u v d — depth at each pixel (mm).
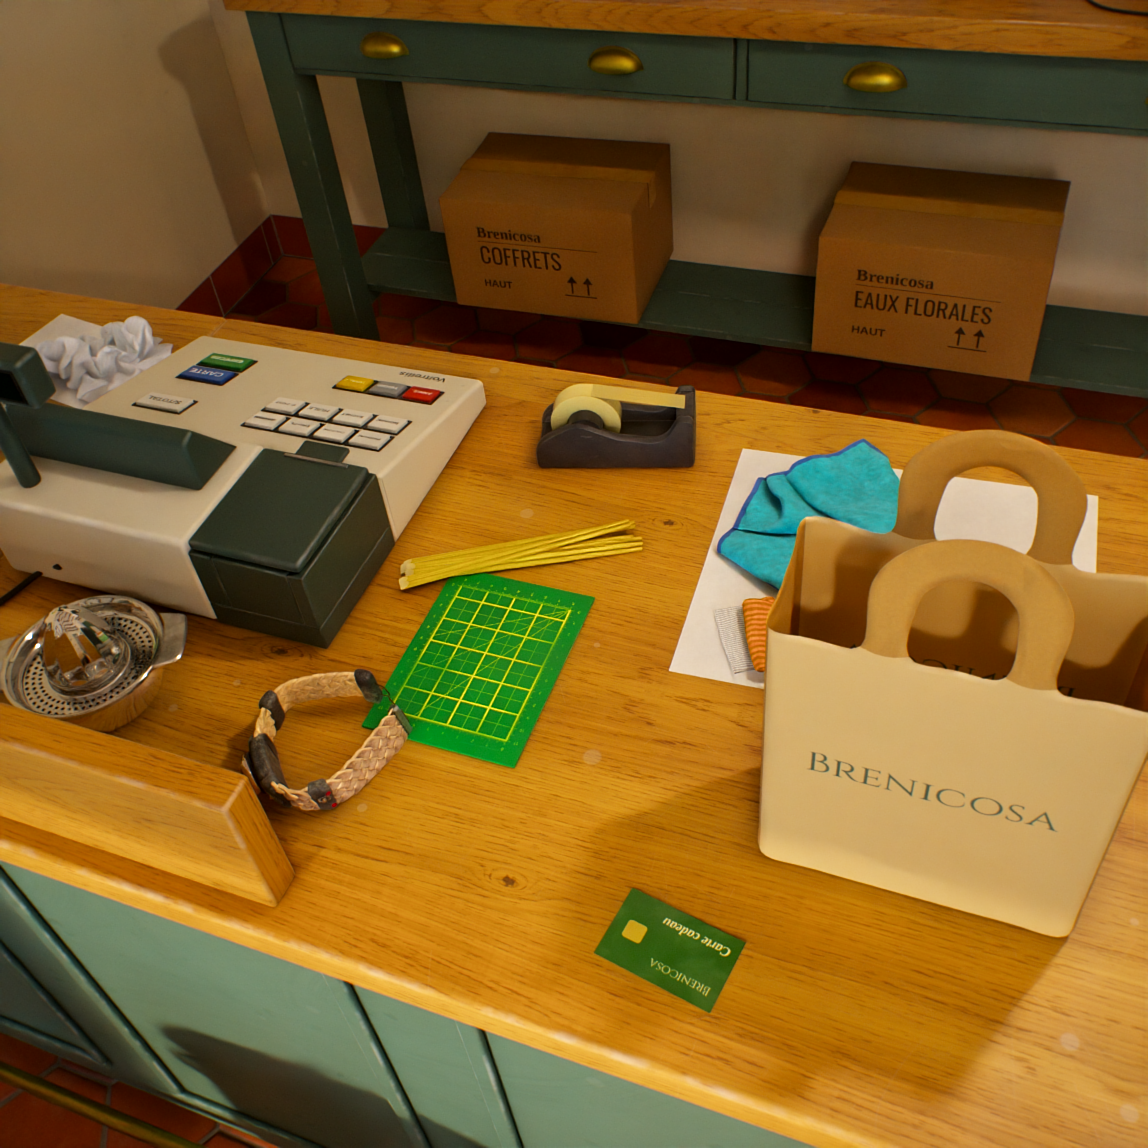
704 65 2029
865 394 2616
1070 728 627
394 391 1159
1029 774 663
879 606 621
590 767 895
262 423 1104
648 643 975
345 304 2723
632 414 1138
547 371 1248
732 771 881
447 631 1002
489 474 1142
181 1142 1498
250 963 1042
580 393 1099
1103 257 2446
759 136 2534
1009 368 2273
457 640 993
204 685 990
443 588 1037
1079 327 2382
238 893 842
